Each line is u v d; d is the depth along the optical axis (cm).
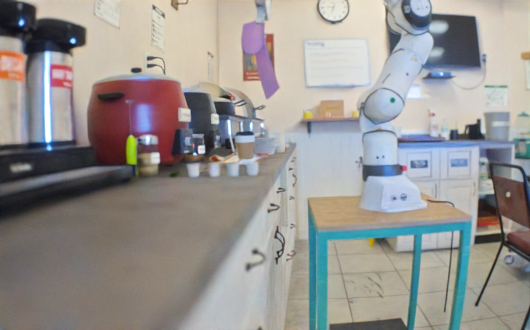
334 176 326.3
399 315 176.6
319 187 328.4
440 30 297.8
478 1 298.8
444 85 309.8
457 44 297.0
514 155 282.6
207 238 34.7
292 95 325.3
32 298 19.5
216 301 41.7
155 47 183.3
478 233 268.1
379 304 192.3
